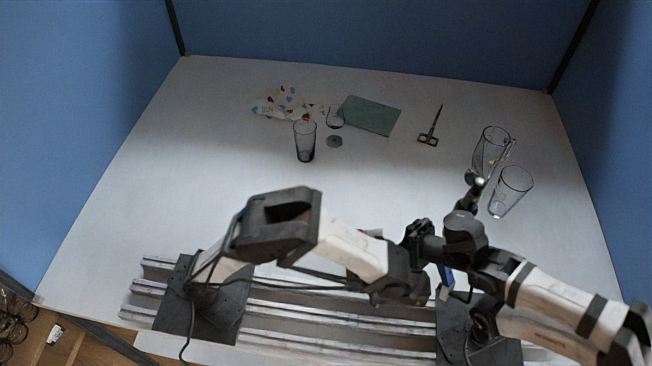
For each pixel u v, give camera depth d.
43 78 0.826
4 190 0.752
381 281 0.612
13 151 0.766
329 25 1.346
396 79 1.432
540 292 0.559
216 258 0.586
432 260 0.727
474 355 0.766
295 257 0.539
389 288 0.627
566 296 0.536
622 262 0.901
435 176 1.128
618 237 0.932
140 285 0.865
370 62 1.445
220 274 0.676
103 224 0.998
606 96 1.045
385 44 1.375
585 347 0.528
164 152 1.172
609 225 0.978
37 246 0.866
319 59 1.467
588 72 1.150
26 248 0.830
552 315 0.556
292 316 0.825
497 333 0.685
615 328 0.467
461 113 1.315
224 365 1.323
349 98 1.332
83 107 0.986
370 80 1.424
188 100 1.335
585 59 1.171
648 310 0.472
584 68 1.176
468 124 1.279
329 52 1.436
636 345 0.448
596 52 1.107
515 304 0.605
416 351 0.779
